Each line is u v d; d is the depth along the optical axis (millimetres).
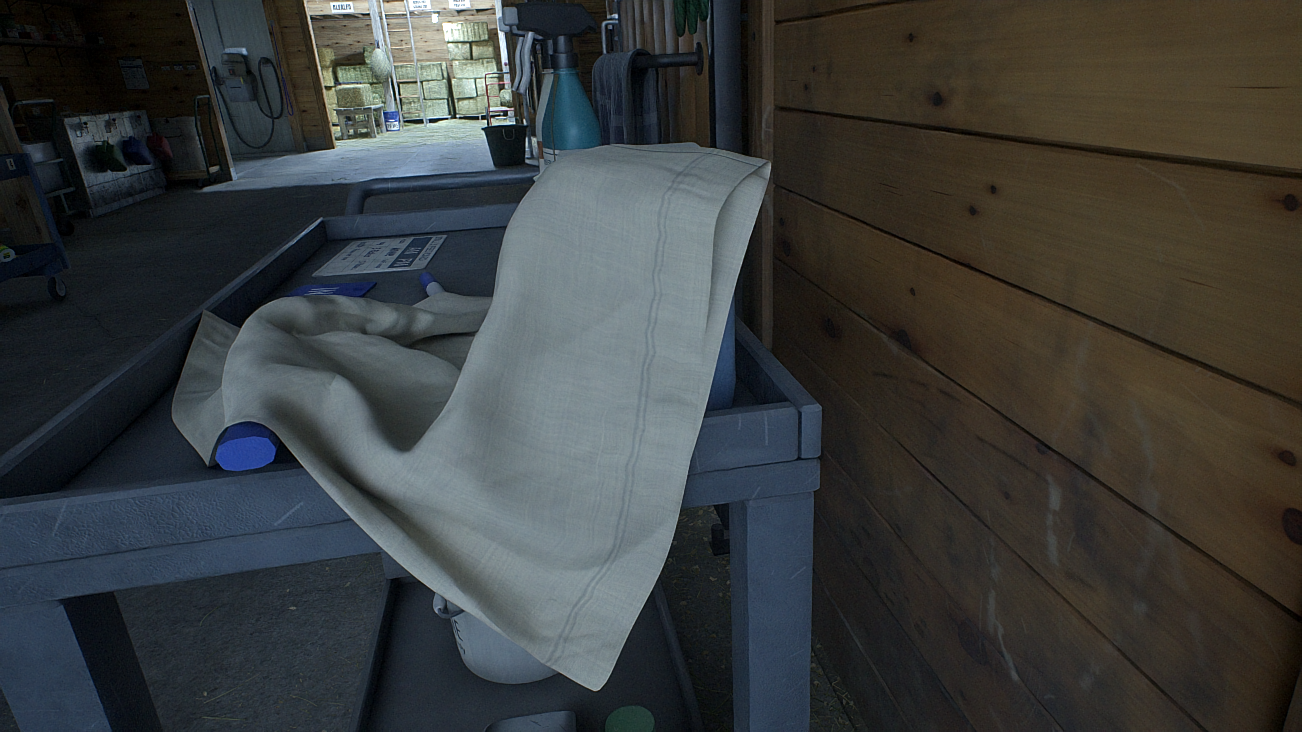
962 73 797
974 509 867
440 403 513
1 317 3926
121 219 6656
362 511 376
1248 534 533
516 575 422
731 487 456
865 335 1099
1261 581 528
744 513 472
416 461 380
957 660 947
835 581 1336
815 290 1273
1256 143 495
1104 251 630
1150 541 619
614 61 1795
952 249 850
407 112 15875
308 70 11850
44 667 426
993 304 788
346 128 13904
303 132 12107
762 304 1511
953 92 816
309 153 11722
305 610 1637
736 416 442
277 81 11772
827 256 1206
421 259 1009
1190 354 560
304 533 422
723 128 1433
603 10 6048
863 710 1277
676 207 436
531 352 431
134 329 3617
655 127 1722
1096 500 673
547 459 421
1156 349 594
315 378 408
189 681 1467
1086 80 630
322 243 1133
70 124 6623
